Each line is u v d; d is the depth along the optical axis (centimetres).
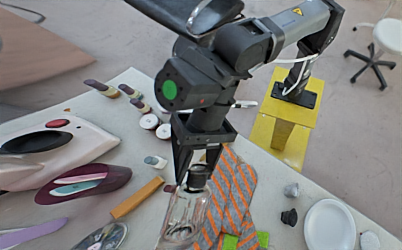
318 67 197.4
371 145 172.9
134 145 67.9
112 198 62.4
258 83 180.3
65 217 60.1
